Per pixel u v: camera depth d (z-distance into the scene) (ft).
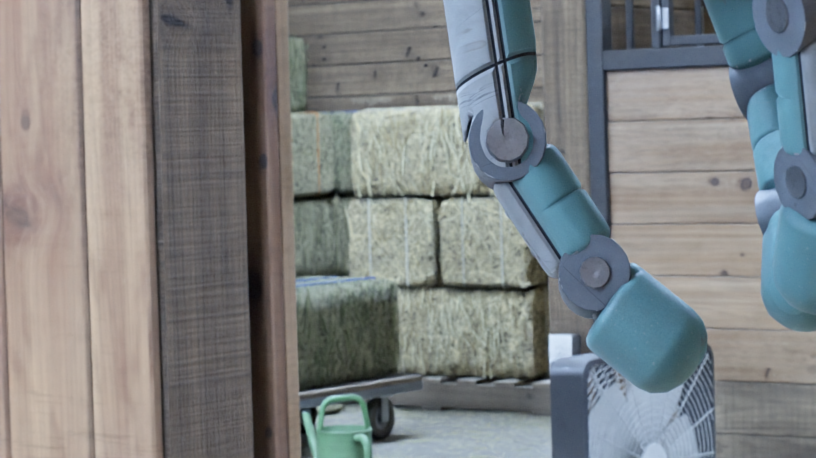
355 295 29.517
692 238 20.899
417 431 30.617
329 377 29.098
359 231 33.556
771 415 20.524
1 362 8.977
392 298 30.068
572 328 21.573
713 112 20.725
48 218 8.801
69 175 8.732
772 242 1.836
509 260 32.145
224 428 8.739
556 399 19.301
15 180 8.891
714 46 20.640
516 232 32.062
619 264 1.765
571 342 21.391
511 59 1.786
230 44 8.776
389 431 30.022
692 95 20.837
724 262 20.727
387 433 29.992
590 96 21.381
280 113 8.963
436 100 36.720
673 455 19.946
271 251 8.923
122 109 8.491
